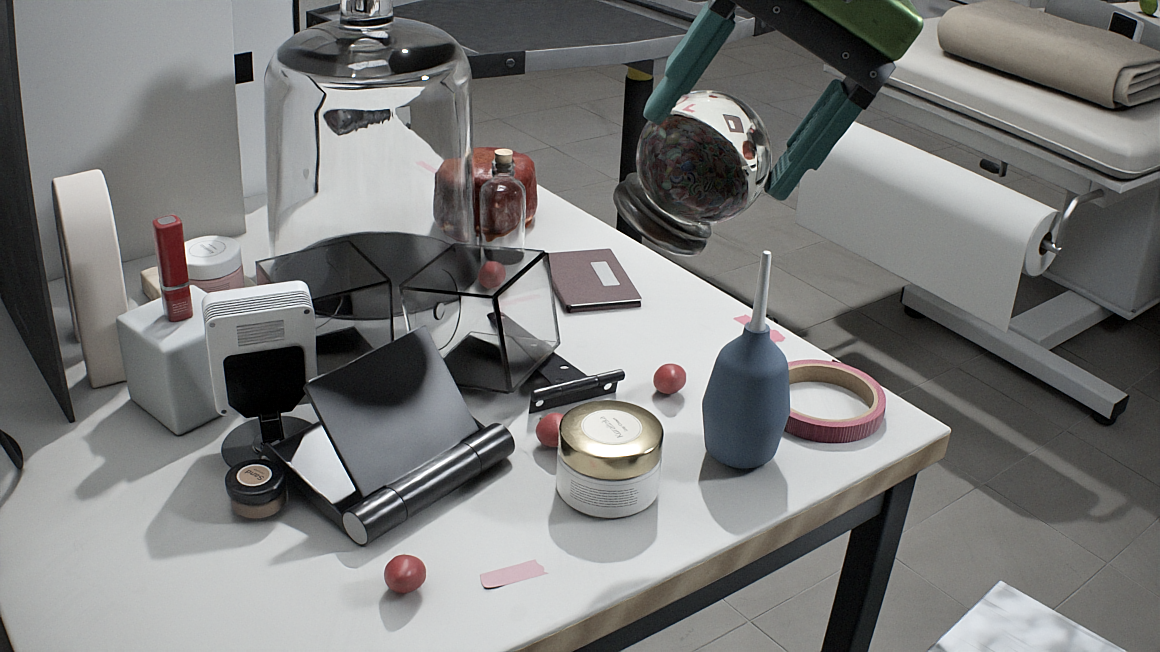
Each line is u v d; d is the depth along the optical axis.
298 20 1.052
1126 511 1.917
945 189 1.820
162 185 0.963
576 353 0.867
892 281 2.709
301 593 0.620
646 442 0.685
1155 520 1.892
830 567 1.789
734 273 2.706
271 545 0.655
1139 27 1.947
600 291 0.939
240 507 0.667
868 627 0.882
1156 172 1.727
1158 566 1.775
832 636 0.895
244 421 0.766
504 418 0.787
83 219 0.740
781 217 3.013
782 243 2.868
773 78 4.160
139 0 0.874
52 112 0.872
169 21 0.899
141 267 0.964
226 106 0.966
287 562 0.643
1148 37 2.097
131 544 0.643
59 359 0.724
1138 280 2.392
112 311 0.770
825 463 0.753
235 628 0.590
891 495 0.803
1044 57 1.790
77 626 0.576
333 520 0.669
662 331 0.902
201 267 0.843
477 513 0.694
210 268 0.845
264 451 0.696
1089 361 2.404
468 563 0.653
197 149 0.968
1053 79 1.794
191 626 0.588
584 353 0.868
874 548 0.830
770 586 1.746
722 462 0.737
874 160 1.928
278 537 0.662
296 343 0.699
